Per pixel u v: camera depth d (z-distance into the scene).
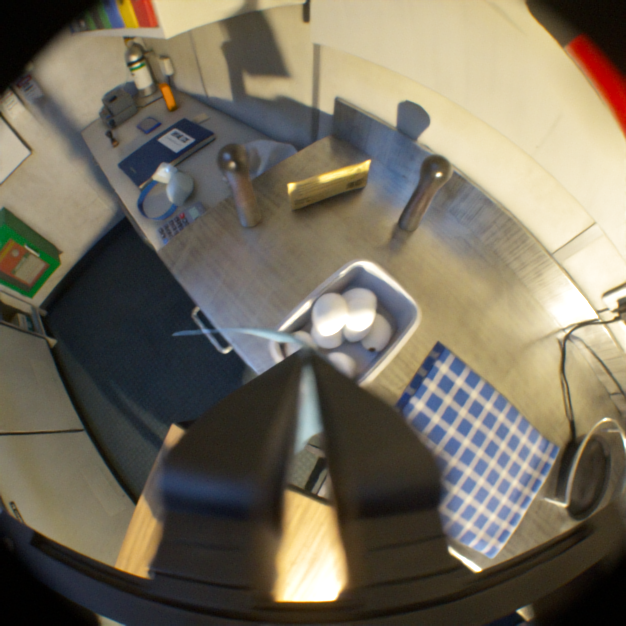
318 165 0.482
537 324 0.403
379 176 0.481
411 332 0.321
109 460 1.034
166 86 0.667
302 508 0.428
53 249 1.020
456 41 0.168
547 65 0.124
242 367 1.235
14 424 0.566
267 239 0.423
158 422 1.125
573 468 0.274
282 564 0.386
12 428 0.545
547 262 0.353
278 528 0.064
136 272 1.359
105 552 0.541
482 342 0.387
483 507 0.302
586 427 0.344
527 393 0.364
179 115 0.763
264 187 0.458
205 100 0.777
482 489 0.312
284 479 0.071
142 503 0.402
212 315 0.381
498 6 0.108
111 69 0.662
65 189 0.918
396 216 0.451
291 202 0.422
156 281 1.347
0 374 0.620
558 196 0.275
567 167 0.185
